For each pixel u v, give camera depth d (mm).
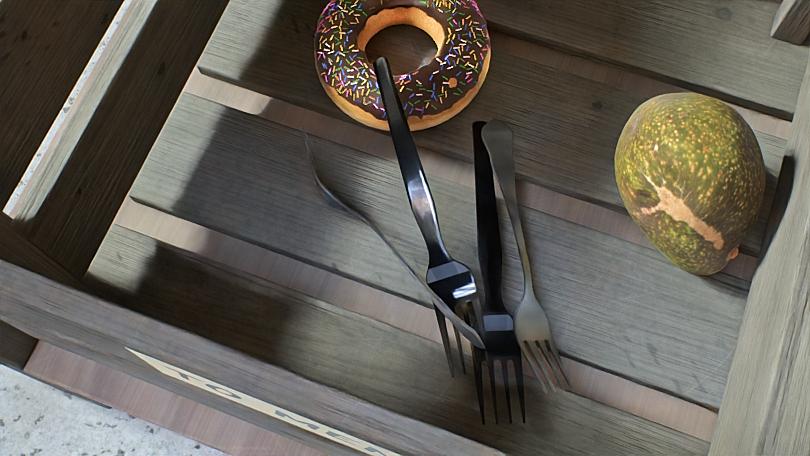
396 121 475
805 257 388
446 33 505
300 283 496
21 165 382
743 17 536
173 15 468
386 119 492
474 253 488
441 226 494
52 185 413
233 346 473
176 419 471
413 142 472
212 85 544
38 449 616
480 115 518
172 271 489
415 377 464
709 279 478
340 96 499
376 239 492
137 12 446
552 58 543
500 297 468
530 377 462
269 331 475
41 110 383
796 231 406
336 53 499
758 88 519
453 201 499
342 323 476
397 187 503
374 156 511
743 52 528
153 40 456
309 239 494
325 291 494
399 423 274
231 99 540
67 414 624
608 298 476
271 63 536
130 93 451
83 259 462
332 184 505
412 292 481
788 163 464
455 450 271
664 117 430
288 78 531
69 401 627
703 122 422
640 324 470
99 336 303
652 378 460
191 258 492
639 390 469
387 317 487
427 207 468
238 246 505
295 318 478
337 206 490
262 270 500
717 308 472
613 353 465
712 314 471
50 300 293
